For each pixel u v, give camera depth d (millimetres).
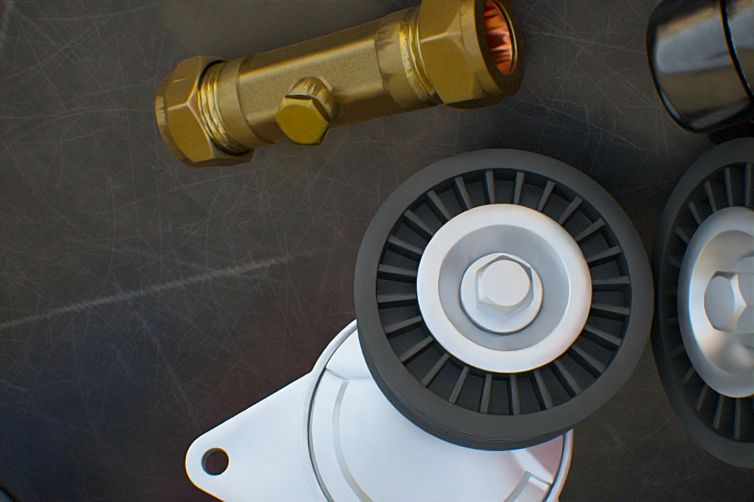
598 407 203
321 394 230
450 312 209
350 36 220
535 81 226
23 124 290
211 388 320
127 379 333
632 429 267
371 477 221
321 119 216
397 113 223
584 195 215
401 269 212
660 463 270
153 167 280
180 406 331
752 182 192
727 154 195
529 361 205
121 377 334
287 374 304
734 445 192
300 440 229
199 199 280
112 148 282
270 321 295
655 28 180
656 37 179
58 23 266
